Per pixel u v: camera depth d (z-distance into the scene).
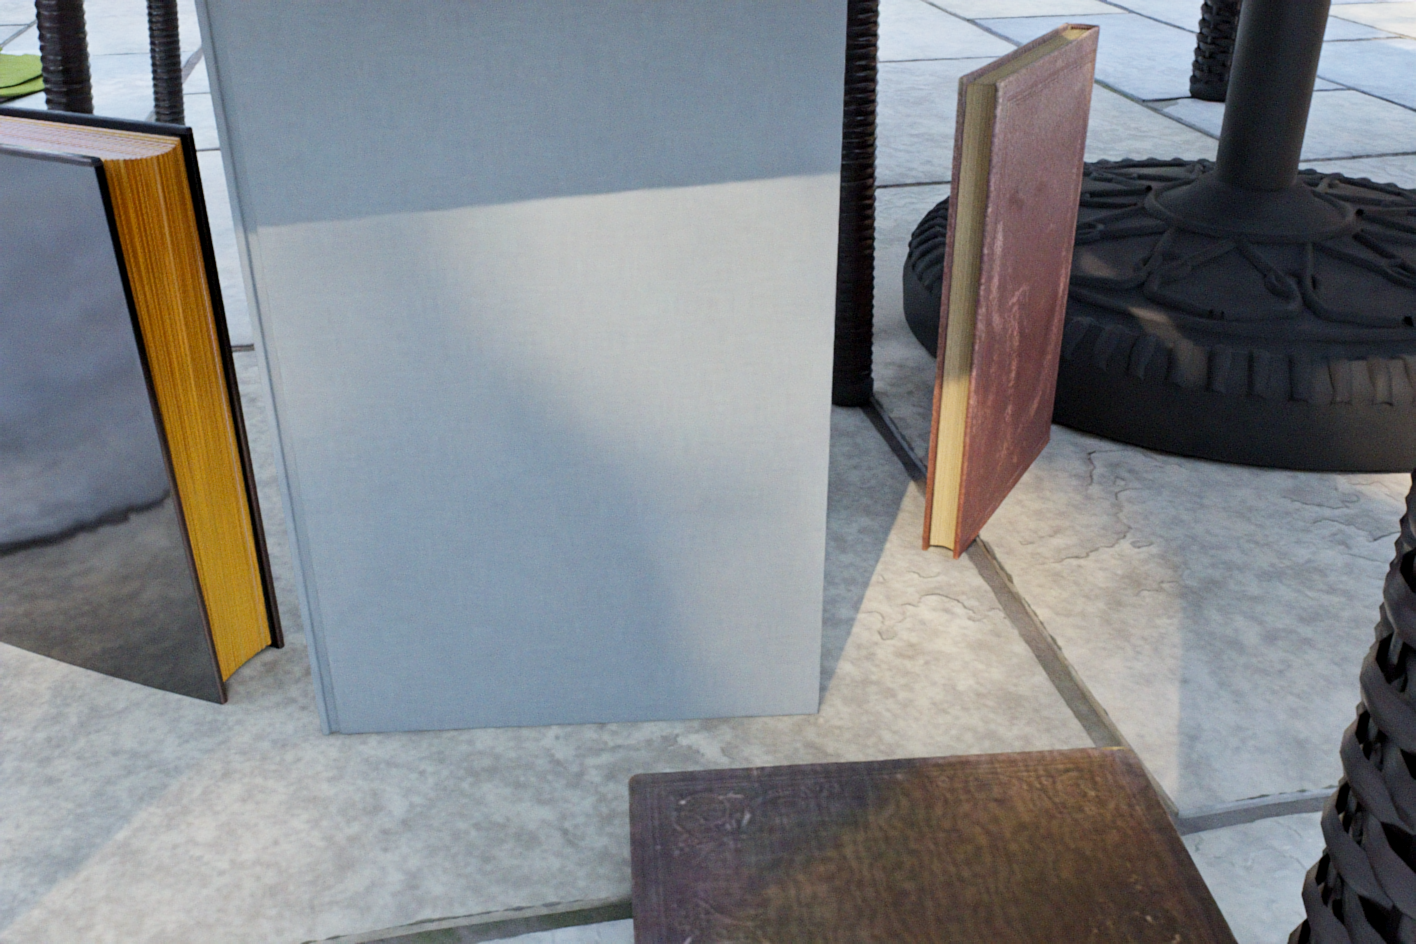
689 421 0.508
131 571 0.564
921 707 0.581
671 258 0.478
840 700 0.585
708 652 0.558
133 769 0.548
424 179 0.460
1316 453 0.754
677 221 0.472
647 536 0.530
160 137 0.512
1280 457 0.759
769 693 0.570
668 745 0.559
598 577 0.538
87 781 0.541
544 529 0.526
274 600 0.609
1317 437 0.749
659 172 0.463
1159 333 0.791
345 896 0.487
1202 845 0.509
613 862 0.501
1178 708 0.579
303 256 0.469
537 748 0.558
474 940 0.474
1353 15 2.105
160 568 0.557
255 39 0.435
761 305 0.488
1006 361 0.680
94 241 0.488
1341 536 0.706
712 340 0.494
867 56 0.746
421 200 0.463
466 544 0.527
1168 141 1.425
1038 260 0.690
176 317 0.524
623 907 0.487
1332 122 1.499
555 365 0.494
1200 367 0.761
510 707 0.565
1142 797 0.485
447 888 0.490
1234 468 0.774
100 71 1.765
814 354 0.499
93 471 0.546
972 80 0.591
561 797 0.532
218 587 0.580
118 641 0.589
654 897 0.443
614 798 0.531
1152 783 0.543
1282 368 0.751
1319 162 1.351
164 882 0.493
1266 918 0.476
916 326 0.925
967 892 0.445
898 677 0.600
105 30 2.033
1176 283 0.827
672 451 0.514
